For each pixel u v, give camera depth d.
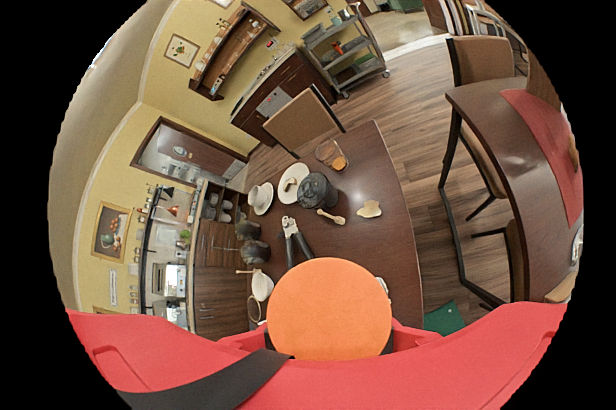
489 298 0.252
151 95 1.107
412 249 0.264
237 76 1.439
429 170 0.865
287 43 1.132
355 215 0.367
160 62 0.732
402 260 0.271
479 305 0.459
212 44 0.882
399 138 1.058
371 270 0.306
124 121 0.889
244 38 0.949
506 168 0.152
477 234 0.529
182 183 1.800
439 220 0.767
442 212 0.763
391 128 1.121
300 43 1.148
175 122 1.717
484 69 0.166
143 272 1.073
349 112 1.492
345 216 0.384
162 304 0.996
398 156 1.038
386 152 0.350
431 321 0.615
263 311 0.495
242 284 1.677
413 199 0.906
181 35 0.560
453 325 0.519
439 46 0.809
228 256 1.642
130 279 0.889
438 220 0.771
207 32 0.706
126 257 0.922
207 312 1.204
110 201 0.818
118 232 0.884
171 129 1.721
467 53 0.158
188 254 1.377
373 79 1.382
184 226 1.709
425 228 0.815
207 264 1.399
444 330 0.542
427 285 0.716
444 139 0.813
